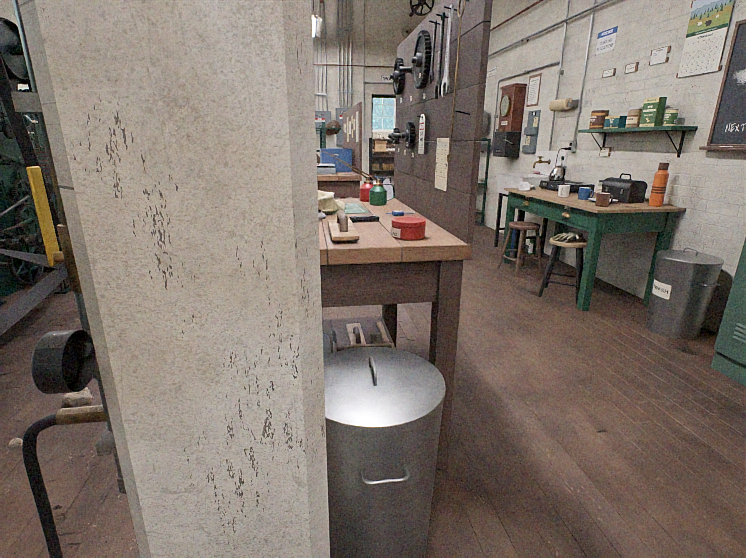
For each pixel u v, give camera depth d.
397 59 1.948
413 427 0.957
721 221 2.651
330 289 1.298
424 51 1.540
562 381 2.158
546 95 4.501
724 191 2.624
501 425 1.819
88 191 0.373
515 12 5.077
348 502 1.013
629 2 3.317
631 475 1.550
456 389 2.083
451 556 1.243
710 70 2.666
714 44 2.633
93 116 0.356
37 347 0.434
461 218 1.293
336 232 1.298
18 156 3.516
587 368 2.284
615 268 3.589
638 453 1.661
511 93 4.947
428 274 1.334
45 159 3.871
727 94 2.569
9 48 3.112
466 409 1.928
